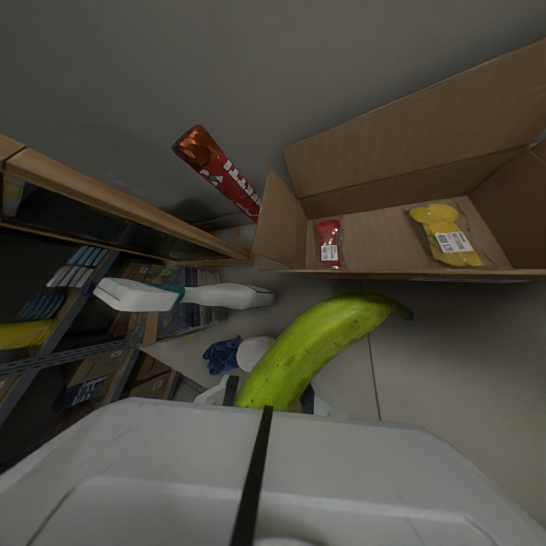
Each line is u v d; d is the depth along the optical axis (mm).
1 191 152
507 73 129
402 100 154
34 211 231
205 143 148
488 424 154
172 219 214
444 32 123
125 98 186
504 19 116
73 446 56
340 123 194
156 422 70
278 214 222
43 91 186
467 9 113
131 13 126
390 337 217
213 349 317
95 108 200
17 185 395
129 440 61
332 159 219
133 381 1096
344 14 119
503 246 203
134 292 118
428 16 117
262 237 178
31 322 722
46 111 209
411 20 119
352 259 288
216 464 56
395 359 204
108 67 160
